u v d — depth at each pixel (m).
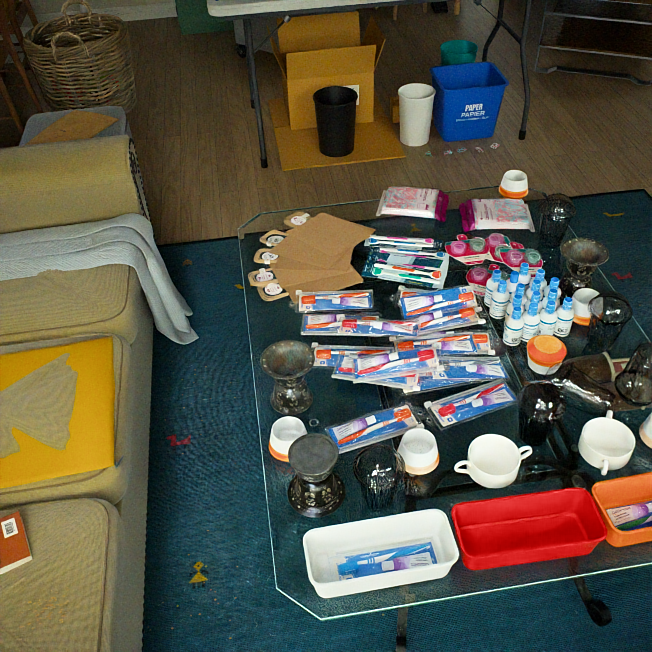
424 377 1.674
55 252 2.066
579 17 3.625
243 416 2.163
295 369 1.606
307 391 1.612
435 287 1.913
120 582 1.407
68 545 1.388
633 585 1.728
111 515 1.459
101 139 2.173
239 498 1.949
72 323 1.882
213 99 3.781
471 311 1.774
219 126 3.554
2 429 1.604
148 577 1.787
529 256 1.959
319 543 1.335
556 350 1.634
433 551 1.342
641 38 3.783
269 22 3.893
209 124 3.574
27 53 3.366
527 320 1.710
